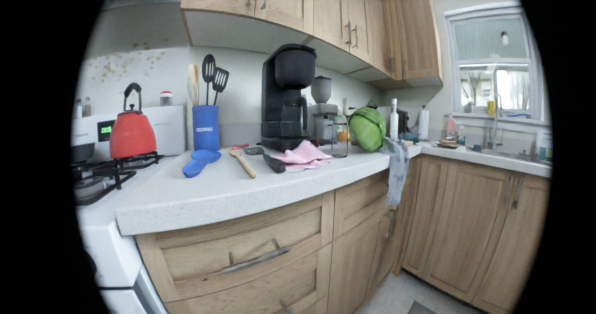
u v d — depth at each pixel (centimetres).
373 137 49.1
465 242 54.1
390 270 84.9
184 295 17.6
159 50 44.6
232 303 23.8
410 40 100.1
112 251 7.5
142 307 9.1
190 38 48.6
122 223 9.7
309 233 35.7
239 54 71.5
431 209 75.4
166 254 16.6
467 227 54.2
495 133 60.7
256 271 27.1
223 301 22.6
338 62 94.8
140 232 11.6
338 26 73.4
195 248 20.1
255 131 80.9
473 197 52.7
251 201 22.3
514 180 31.9
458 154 58.5
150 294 12.5
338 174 33.4
